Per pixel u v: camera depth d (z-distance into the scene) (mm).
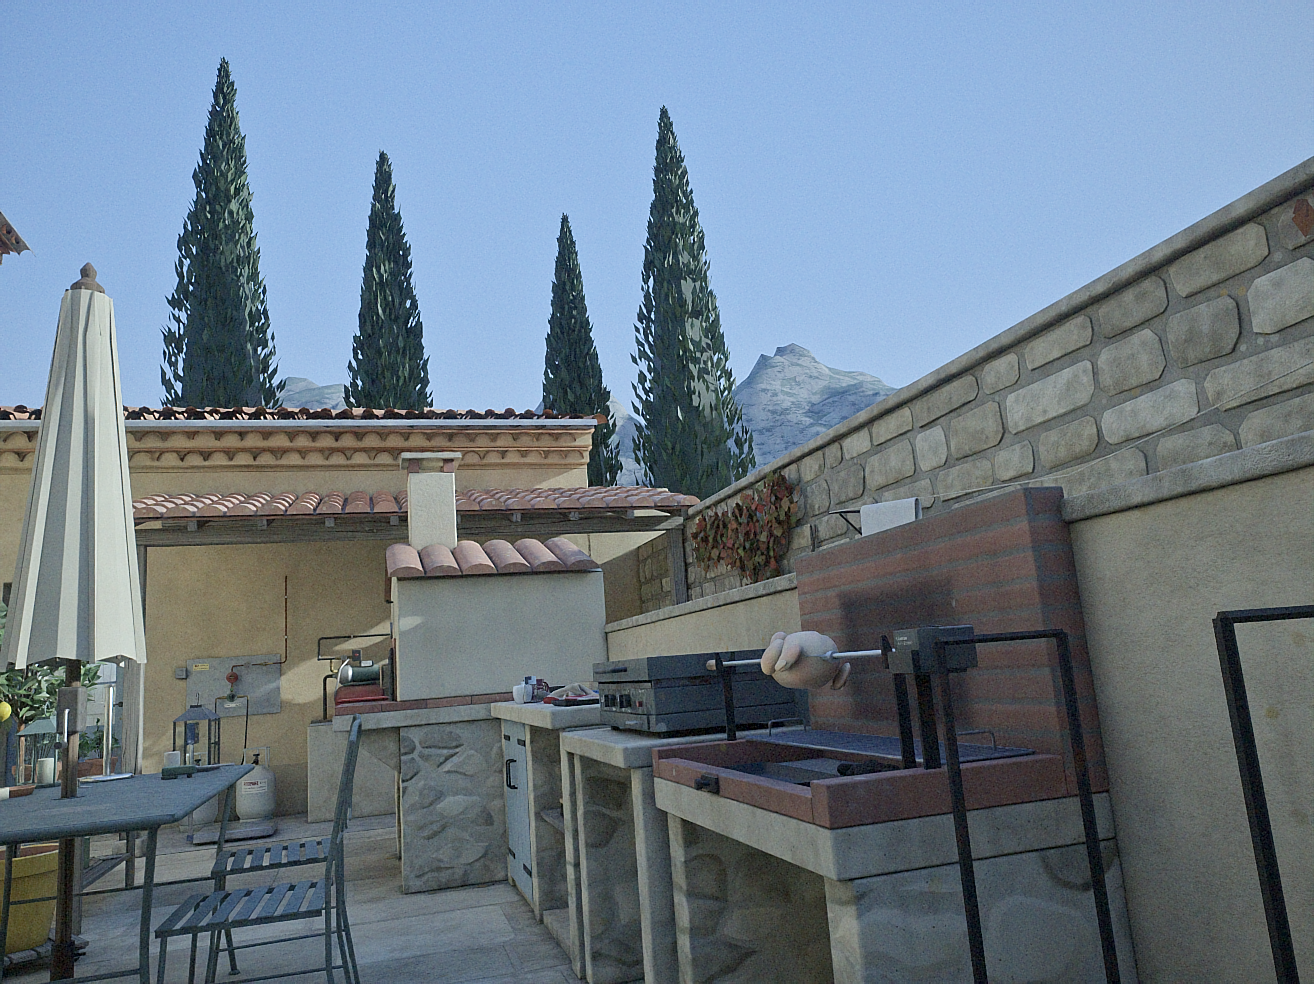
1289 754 1339
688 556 7880
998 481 4035
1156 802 1567
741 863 2347
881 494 4951
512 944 3609
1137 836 1607
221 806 7897
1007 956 1544
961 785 1473
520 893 4455
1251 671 1394
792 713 2697
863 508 4540
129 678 6568
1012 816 1597
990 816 1585
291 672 8255
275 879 5252
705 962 2274
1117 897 1624
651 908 2389
